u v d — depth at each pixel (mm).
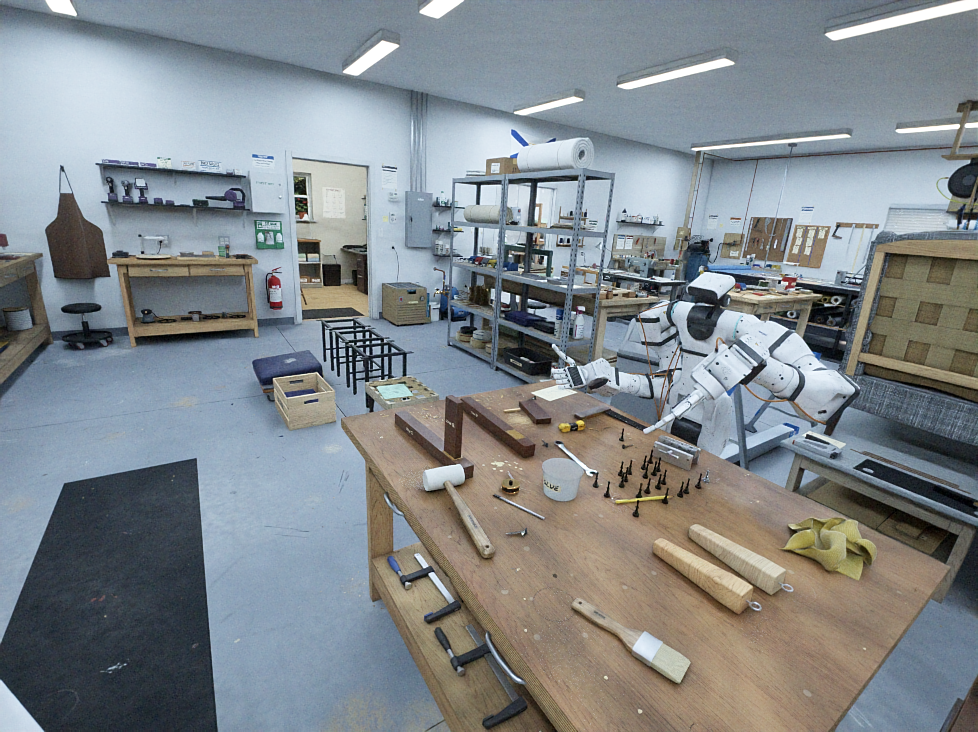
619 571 941
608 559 974
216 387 3700
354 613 1696
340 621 1658
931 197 6836
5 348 3610
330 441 2955
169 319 4862
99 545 1926
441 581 1599
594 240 8360
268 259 5492
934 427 2093
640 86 5063
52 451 2617
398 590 1548
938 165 6724
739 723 656
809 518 1109
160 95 4516
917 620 1811
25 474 2384
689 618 835
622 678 715
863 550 1027
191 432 2949
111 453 2641
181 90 4594
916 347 2115
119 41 4238
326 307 7018
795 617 850
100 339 4440
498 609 830
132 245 4738
